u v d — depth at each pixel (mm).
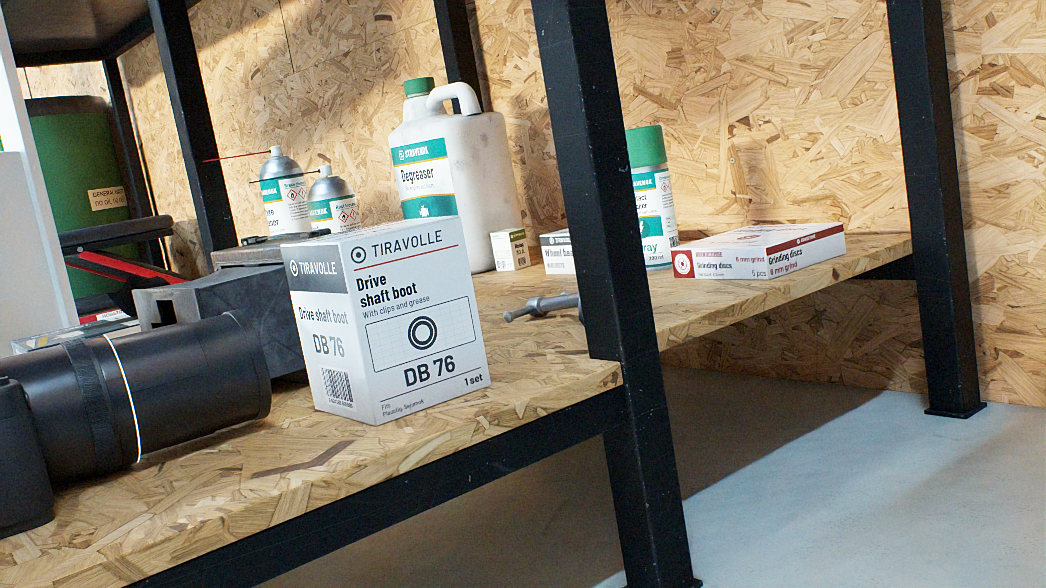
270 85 2309
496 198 1355
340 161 2116
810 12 1112
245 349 662
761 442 1048
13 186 1526
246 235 2656
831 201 1149
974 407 1026
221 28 2461
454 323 678
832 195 1146
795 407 1145
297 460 597
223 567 521
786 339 1251
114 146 3375
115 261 2692
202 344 652
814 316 1208
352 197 1220
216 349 653
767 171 1213
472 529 947
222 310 744
